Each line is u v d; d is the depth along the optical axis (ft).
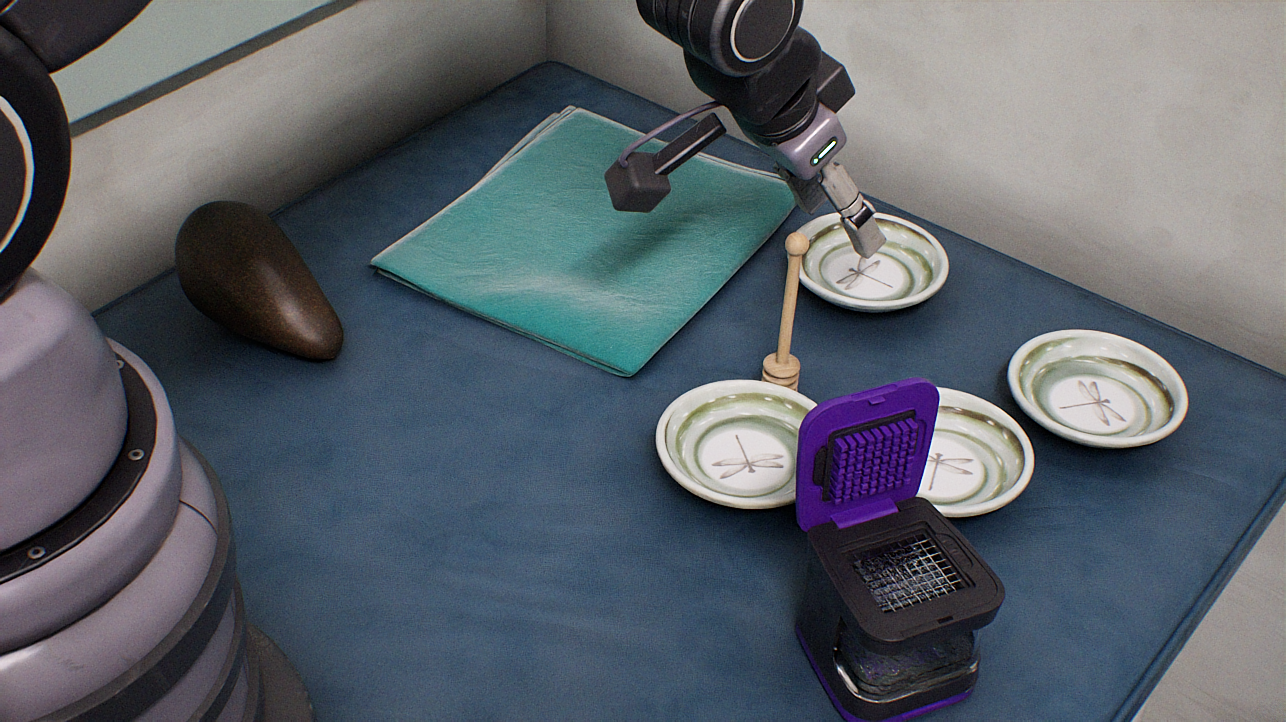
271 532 2.603
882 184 3.560
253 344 2.970
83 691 1.633
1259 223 3.024
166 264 3.309
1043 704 2.385
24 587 1.544
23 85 1.380
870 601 2.242
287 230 3.253
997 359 3.007
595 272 3.150
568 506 2.670
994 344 3.042
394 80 3.627
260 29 3.175
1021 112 3.235
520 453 2.766
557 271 3.147
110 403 1.633
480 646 2.435
